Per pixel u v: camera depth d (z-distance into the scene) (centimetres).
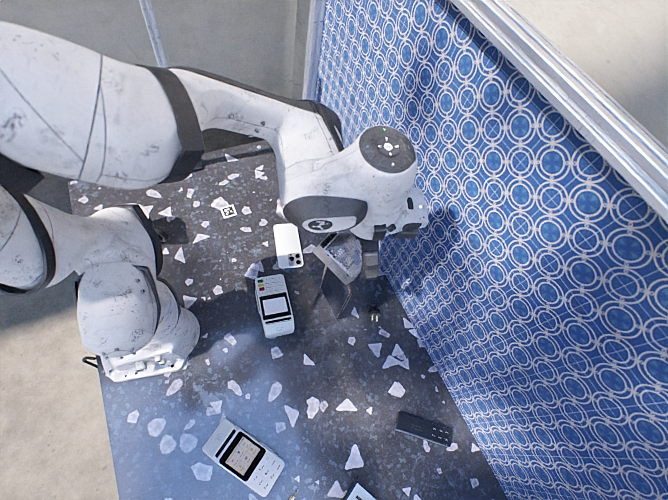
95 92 27.0
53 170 29.1
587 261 46.5
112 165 29.7
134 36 125.6
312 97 110.8
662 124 48.7
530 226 53.0
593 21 52.3
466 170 61.5
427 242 78.9
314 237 106.1
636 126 36.9
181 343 80.1
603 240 43.8
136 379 81.5
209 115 37.9
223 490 73.9
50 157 27.6
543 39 42.8
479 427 82.1
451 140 62.6
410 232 60.7
